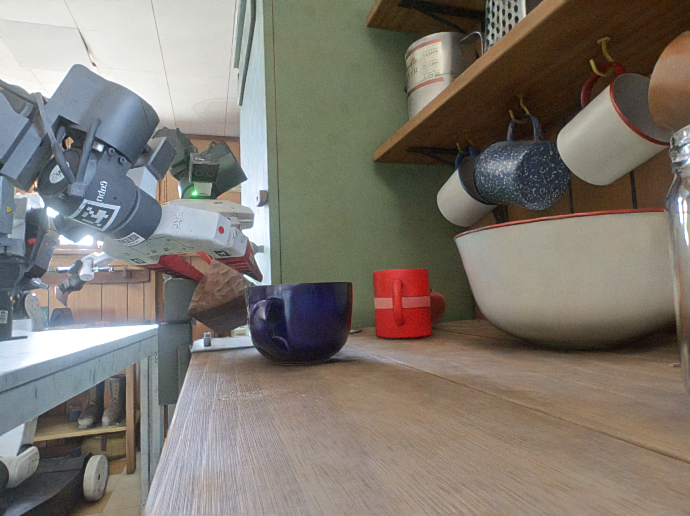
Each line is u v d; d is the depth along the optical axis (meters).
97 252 2.847
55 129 0.359
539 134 0.543
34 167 0.357
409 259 0.882
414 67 0.753
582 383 0.288
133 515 1.934
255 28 0.960
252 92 1.047
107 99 0.362
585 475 0.150
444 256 0.906
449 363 0.388
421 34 0.912
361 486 0.150
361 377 0.340
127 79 2.328
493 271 0.428
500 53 0.480
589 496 0.135
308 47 0.860
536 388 0.280
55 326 2.645
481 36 0.683
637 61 0.506
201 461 0.179
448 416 0.226
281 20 0.849
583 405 0.237
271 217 0.807
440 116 0.642
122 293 2.912
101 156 0.359
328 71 0.868
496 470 0.158
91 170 0.352
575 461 0.162
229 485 0.155
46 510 1.744
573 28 0.435
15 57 2.010
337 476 0.159
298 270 0.812
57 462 2.097
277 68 0.837
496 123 0.680
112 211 0.373
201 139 3.160
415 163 0.876
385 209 0.876
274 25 0.844
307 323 0.391
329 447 0.189
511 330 0.444
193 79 2.360
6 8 1.734
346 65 0.881
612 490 0.139
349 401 0.267
